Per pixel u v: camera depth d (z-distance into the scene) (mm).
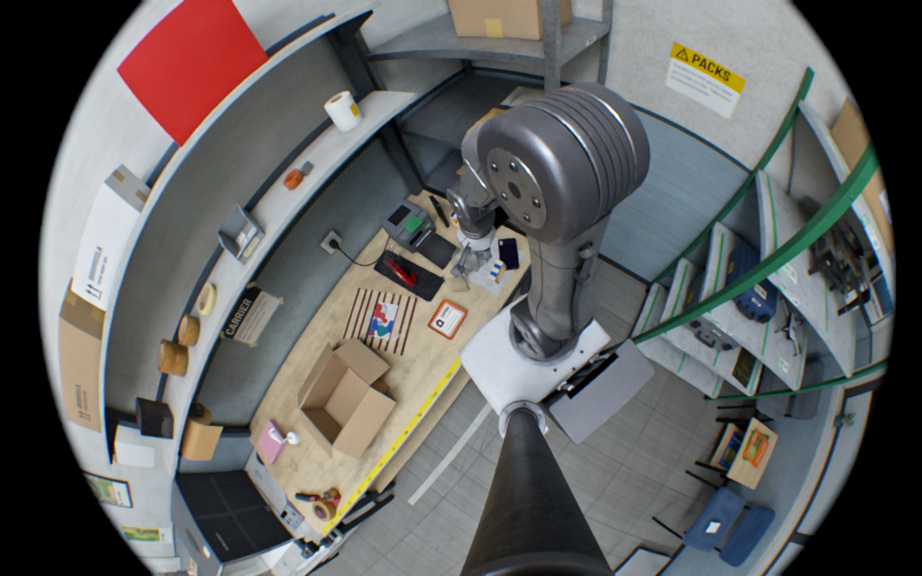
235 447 936
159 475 388
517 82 1020
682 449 1215
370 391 821
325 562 1076
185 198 449
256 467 1022
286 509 858
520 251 1091
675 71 531
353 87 748
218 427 585
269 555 724
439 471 1536
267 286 879
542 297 280
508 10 416
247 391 948
